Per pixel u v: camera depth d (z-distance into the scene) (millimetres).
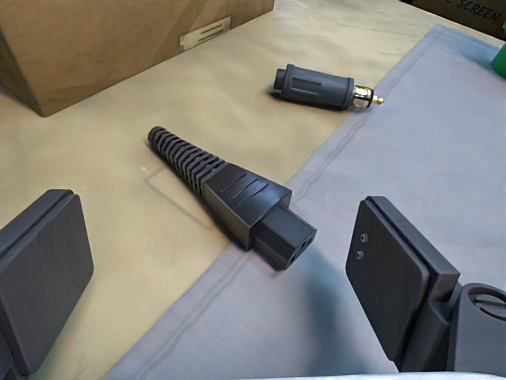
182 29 207
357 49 254
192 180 140
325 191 155
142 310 112
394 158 176
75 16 149
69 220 86
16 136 154
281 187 129
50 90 158
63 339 103
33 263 70
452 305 69
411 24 299
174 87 193
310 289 123
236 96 195
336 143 178
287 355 107
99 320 108
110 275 118
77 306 110
